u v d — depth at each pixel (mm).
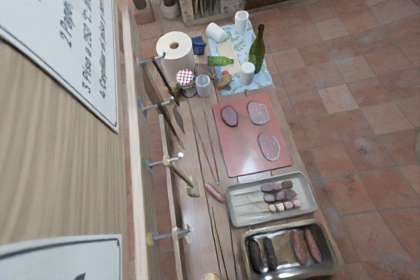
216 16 2596
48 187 207
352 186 1798
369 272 1585
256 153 1043
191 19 2544
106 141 341
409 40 2302
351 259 1612
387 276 1578
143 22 2705
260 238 912
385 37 2347
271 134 1075
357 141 1940
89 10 377
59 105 248
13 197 176
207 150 1083
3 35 201
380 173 1823
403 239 1650
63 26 286
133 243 1757
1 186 170
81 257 226
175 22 2700
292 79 2246
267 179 988
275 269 849
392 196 1753
